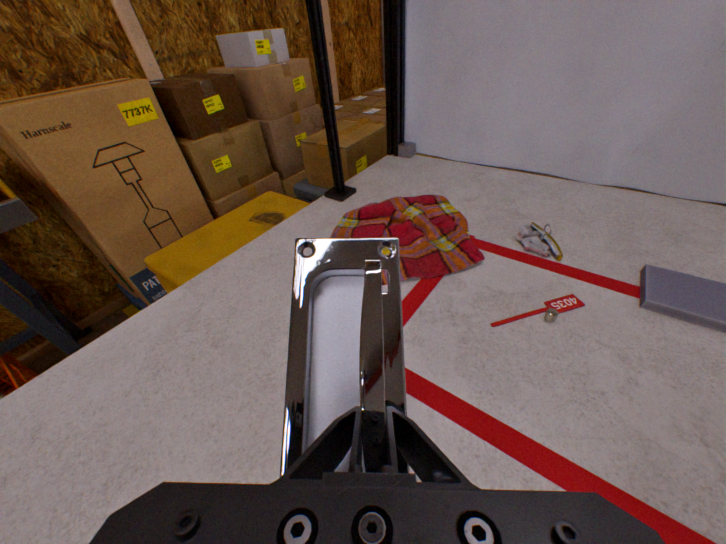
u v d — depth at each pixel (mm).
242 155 1322
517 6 606
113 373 412
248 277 544
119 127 954
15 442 351
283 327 449
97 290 1455
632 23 529
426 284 492
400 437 129
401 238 588
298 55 1902
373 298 133
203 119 1172
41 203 1200
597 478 280
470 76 721
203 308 493
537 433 313
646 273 449
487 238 572
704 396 326
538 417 324
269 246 613
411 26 742
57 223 1258
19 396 397
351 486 67
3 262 1124
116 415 366
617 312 419
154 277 1202
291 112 1458
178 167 1130
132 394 386
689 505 260
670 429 305
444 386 359
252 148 1348
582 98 630
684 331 388
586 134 656
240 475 306
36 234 1218
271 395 369
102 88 891
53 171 871
